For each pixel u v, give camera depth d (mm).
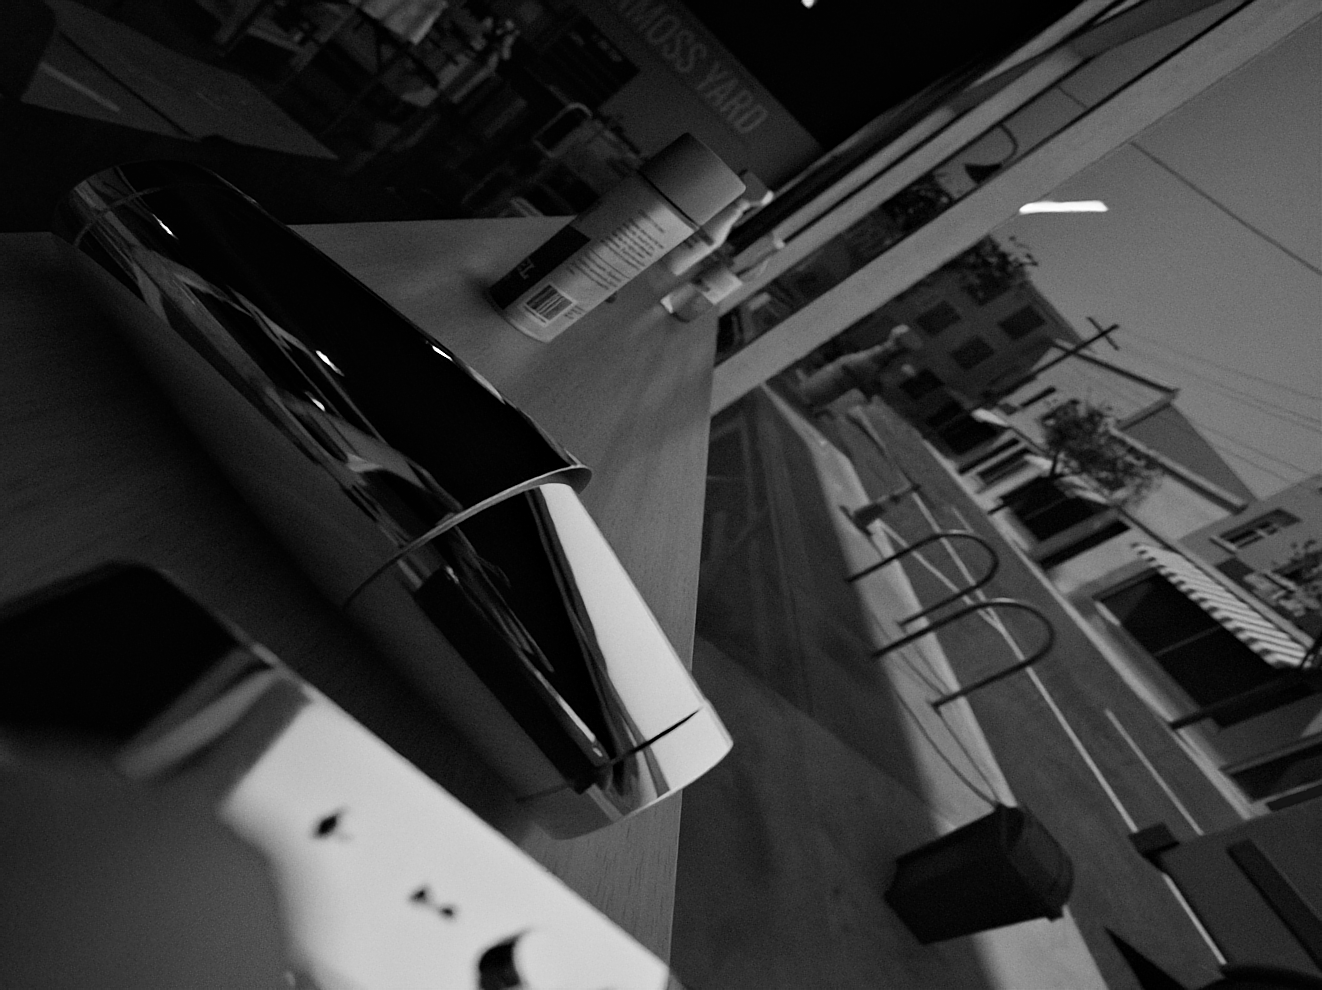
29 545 192
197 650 100
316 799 97
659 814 290
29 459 210
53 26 2270
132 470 233
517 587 210
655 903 254
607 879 247
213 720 95
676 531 528
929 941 2477
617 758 206
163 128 2953
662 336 1041
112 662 91
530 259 595
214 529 239
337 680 230
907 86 9827
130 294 234
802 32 9630
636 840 271
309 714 105
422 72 6124
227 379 221
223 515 246
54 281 270
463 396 229
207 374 223
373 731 225
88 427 233
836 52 9706
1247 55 1074
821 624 4243
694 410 844
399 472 209
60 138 2395
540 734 206
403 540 206
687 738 214
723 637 3181
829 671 3781
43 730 81
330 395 216
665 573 462
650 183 553
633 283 1206
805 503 6310
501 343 557
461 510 207
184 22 4104
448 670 210
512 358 550
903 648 5123
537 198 8132
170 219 237
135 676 92
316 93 4947
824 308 1284
